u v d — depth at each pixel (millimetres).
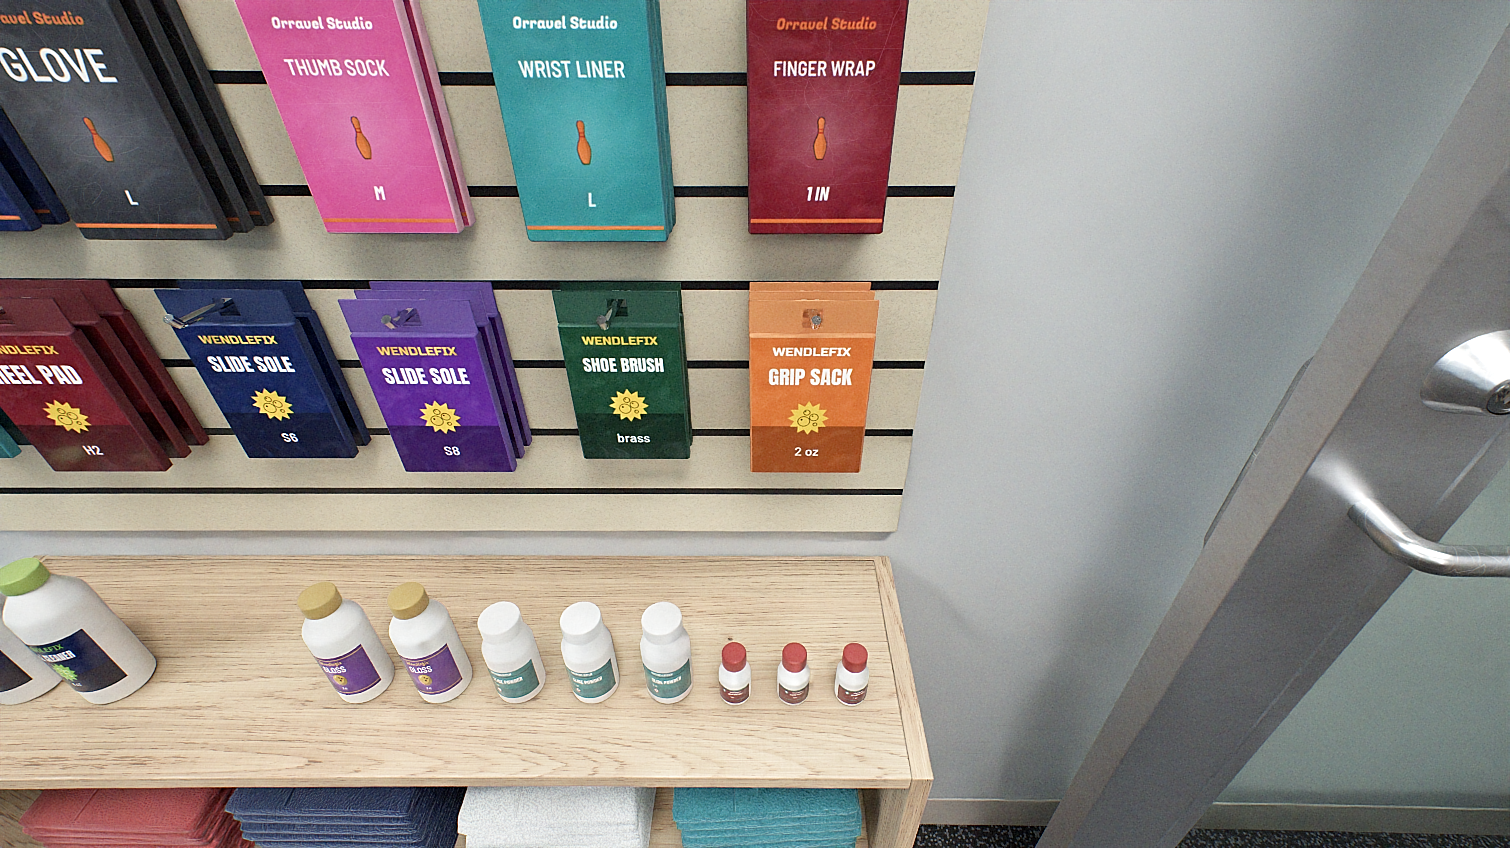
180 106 476
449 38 490
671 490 752
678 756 640
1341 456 478
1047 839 920
